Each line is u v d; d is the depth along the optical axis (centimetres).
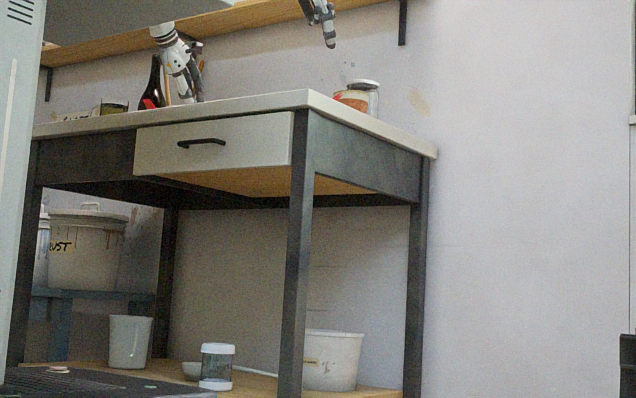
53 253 241.7
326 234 220.9
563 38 188.9
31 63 117.6
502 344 186.4
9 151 114.1
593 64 183.7
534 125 189.9
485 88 199.0
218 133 168.7
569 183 182.8
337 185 185.0
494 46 199.3
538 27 193.1
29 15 117.5
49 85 307.9
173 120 176.3
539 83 190.8
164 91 269.6
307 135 156.0
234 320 235.9
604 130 179.9
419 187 198.3
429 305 199.0
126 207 272.1
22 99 116.1
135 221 268.3
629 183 175.0
